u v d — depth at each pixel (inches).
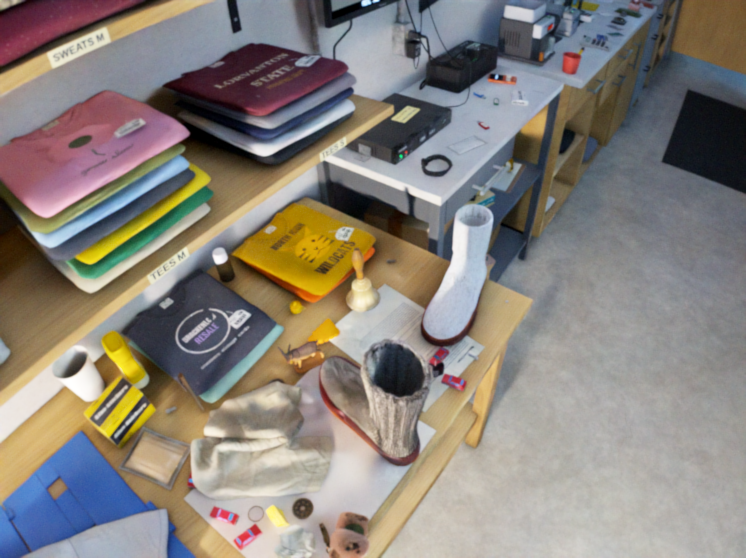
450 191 48.96
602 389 71.65
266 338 42.05
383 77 60.72
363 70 56.86
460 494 61.52
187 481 33.75
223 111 33.23
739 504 56.86
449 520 59.14
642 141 123.30
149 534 30.36
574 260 91.59
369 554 48.12
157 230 26.94
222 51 39.82
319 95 34.02
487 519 58.99
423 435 36.10
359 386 36.21
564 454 64.68
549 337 79.05
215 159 35.09
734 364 73.13
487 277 79.84
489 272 79.36
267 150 32.56
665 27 149.23
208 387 37.68
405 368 30.66
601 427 67.20
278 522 30.95
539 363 75.56
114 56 32.03
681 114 135.21
